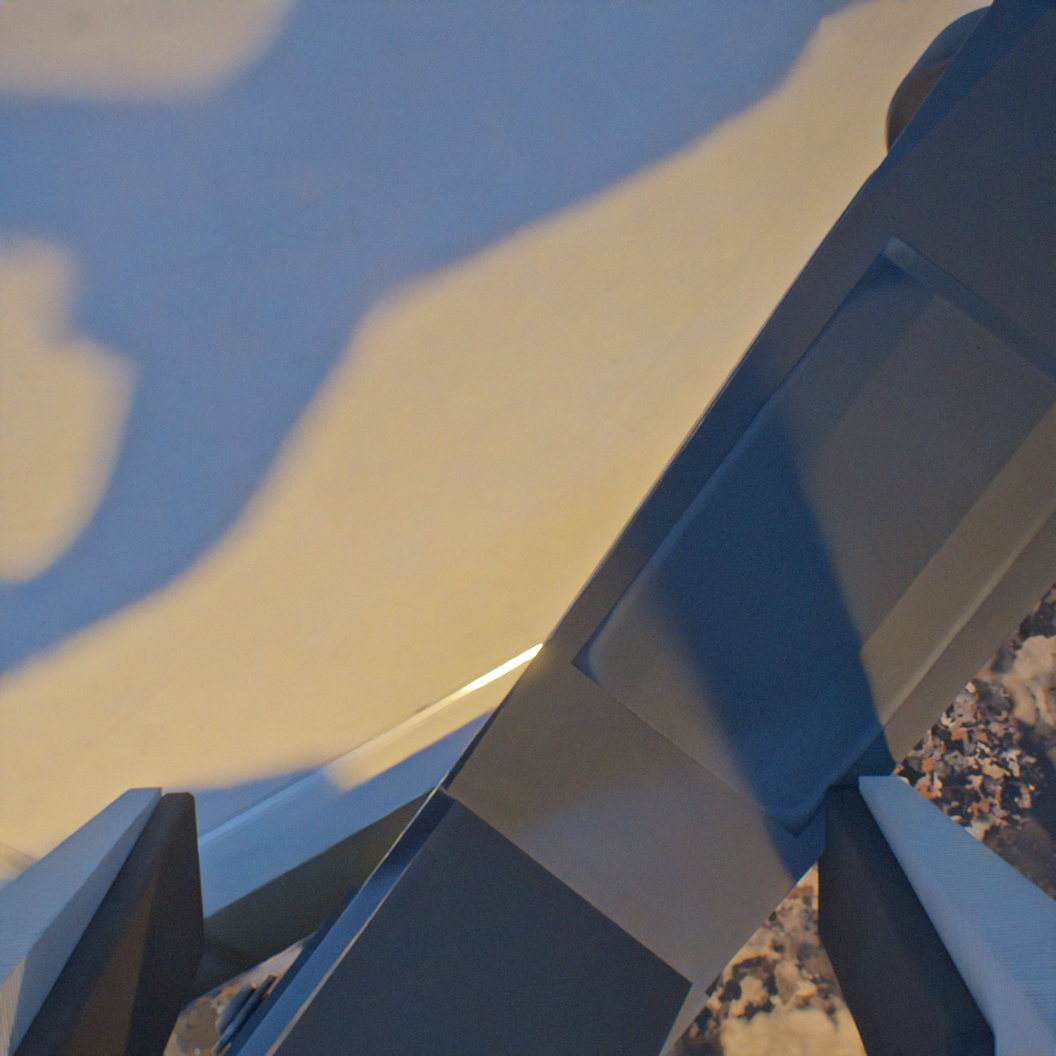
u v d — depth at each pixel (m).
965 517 0.096
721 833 0.100
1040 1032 0.064
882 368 0.096
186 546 0.223
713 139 0.204
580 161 0.196
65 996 0.076
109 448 0.199
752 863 0.100
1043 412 0.095
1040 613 0.279
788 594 0.098
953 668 0.098
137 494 0.209
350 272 0.193
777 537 0.098
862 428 0.097
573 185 0.199
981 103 0.095
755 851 0.100
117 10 0.150
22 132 0.156
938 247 0.096
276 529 0.229
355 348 0.205
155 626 0.235
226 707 0.263
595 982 0.098
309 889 0.341
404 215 0.190
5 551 0.206
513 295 0.211
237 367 0.198
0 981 0.071
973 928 0.074
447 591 0.265
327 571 0.244
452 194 0.190
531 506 0.256
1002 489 0.096
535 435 0.240
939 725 0.275
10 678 0.229
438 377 0.218
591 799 0.101
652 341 0.234
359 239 0.189
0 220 0.164
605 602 0.100
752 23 0.190
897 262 0.096
